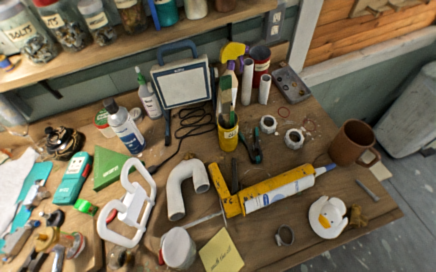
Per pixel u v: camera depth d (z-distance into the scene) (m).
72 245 0.414
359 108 1.378
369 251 1.145
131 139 0.564
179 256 0.357
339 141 0.480
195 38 0.635
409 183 1.332
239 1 0.529
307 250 0.419
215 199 0.506
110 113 0.493
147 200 0.489
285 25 0.712
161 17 0.480
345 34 0.837
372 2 0.739
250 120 0.641
